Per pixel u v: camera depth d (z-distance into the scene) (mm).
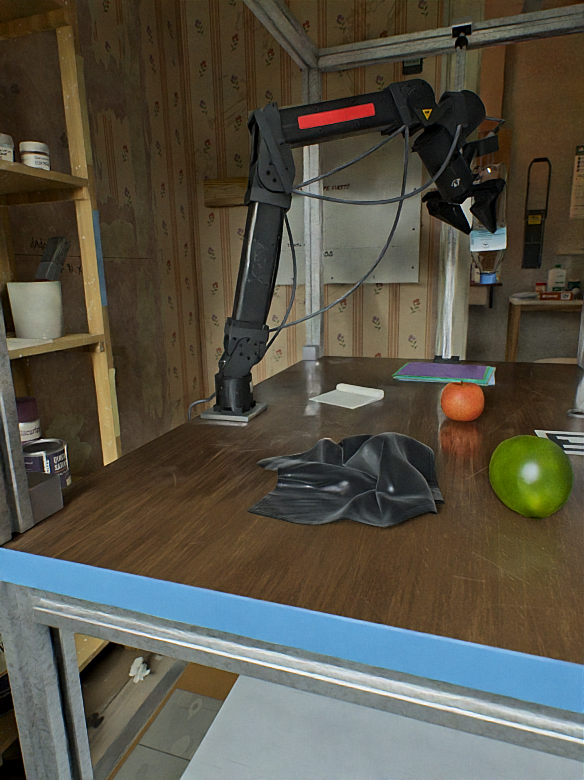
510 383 1023
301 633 358
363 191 1733
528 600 357
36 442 1130
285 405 894
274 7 952
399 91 774
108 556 425
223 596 373
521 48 3040
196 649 407
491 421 773
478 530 453
